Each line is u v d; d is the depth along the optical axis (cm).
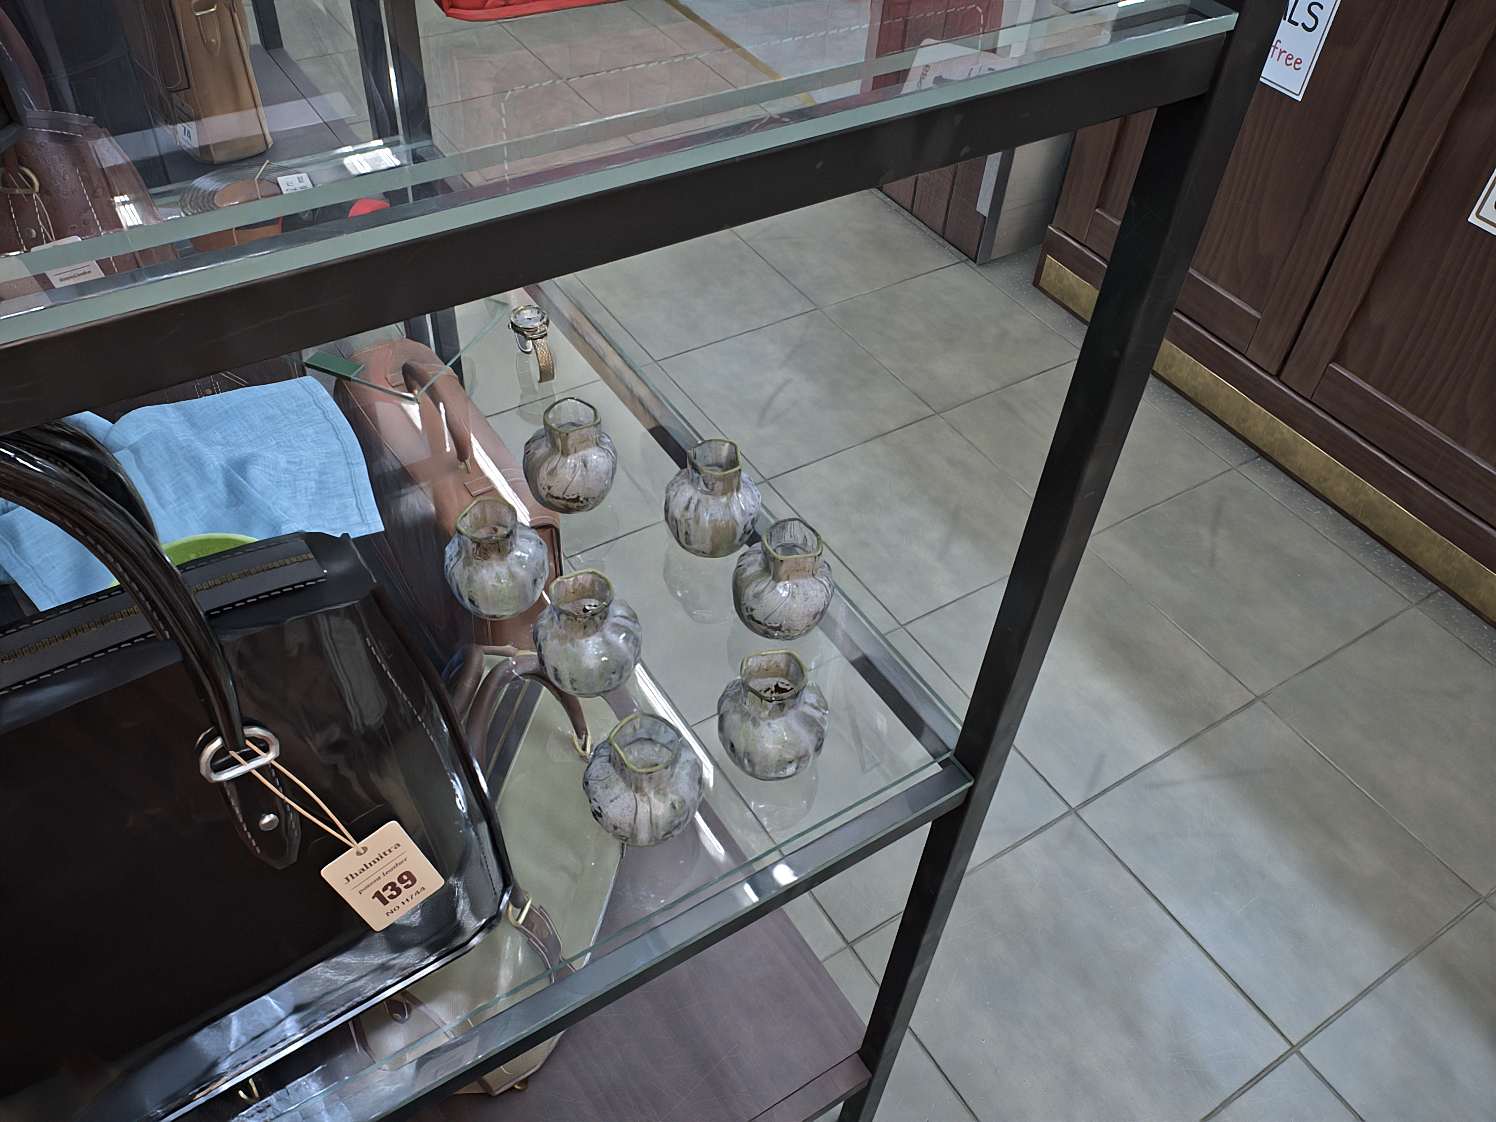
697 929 61.1
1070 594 169.8
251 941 47.7
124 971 44.9
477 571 70.1
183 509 75.5
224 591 43.5
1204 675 161.0
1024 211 225.9
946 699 155.5
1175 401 202.5
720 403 194.7
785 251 227.4
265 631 43.0
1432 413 168.4
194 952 46.4
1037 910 135.5
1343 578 175.4
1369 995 130.9
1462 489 167.3
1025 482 185.8
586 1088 95.6
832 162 32.6
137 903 43.7
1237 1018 128.1
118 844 42.3
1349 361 176.4
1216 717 156.1
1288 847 143.2
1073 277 214.4
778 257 225.8
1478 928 137.3
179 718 42.2
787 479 182.9
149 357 25.5
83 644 41.2
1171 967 131.7
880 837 66.0
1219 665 162.5
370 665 45.9
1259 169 177.8
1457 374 163.4
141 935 44.4
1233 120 41.0
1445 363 164.3
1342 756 153.0
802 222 235.0
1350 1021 128.7
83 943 43.1
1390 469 175.0
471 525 71.1
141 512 43.3
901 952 84.7
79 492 35.7
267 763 43.9
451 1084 56.1
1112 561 175.0
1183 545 178.2
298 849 46.7
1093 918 135.3
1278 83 170.4
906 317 214.7
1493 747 155.6
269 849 45.8
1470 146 151.6
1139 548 177.2
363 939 51.8
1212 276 191.5
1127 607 168.8
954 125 34.2
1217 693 158.9
